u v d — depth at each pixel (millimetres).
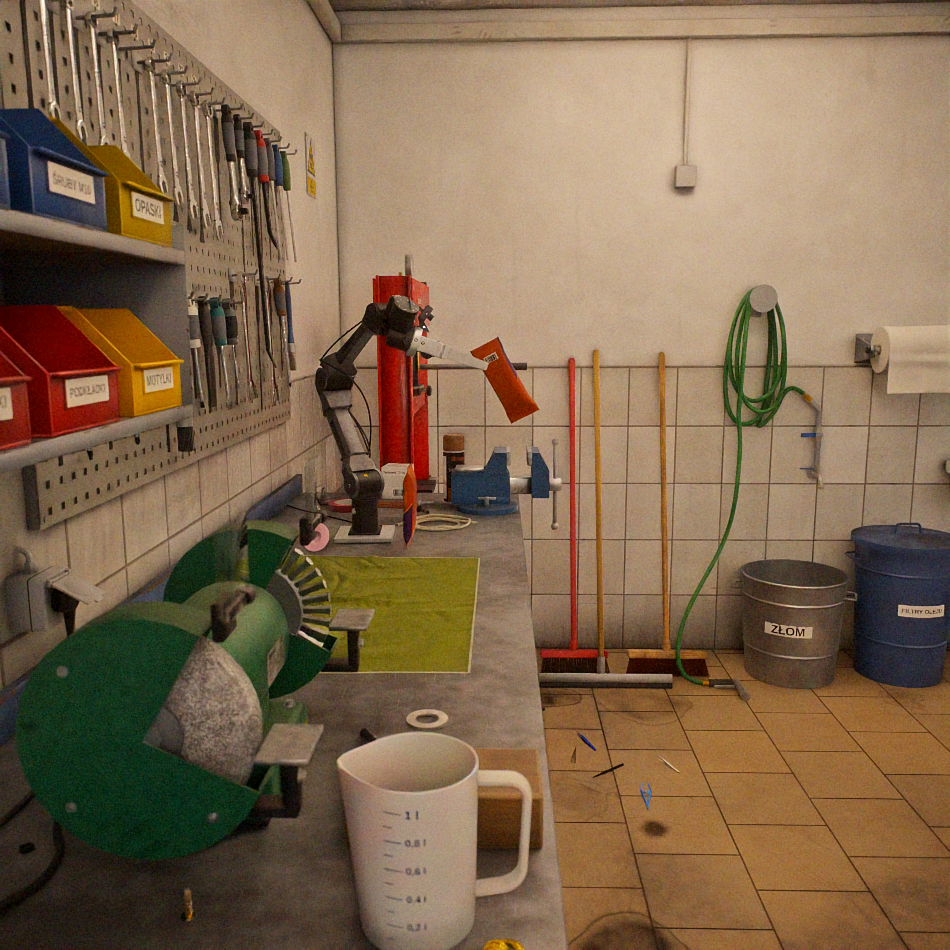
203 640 807
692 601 3531
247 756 808
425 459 3527
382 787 803
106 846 812
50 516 1259
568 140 3515
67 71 1307
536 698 1242
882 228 3535
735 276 3583
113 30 1395
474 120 3513
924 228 3530
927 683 3430
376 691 1269
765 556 3772
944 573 3339
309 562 1147
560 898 809
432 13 3451
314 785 1010
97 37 1400
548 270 3601
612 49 3453
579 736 3030
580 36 3409
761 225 3547
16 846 894
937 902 2157
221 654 806
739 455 3585
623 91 3478
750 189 3525
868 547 3418
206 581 1133
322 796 986
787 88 3458
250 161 2154
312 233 3121
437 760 810
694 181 3486
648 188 3536
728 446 3696
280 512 2492
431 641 1461
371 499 2164
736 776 2763
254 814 818
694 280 3590
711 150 3505
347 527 2248
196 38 1927
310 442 3081
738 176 3518
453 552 2044
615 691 3408
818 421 3629
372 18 3461
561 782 2731
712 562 3575
